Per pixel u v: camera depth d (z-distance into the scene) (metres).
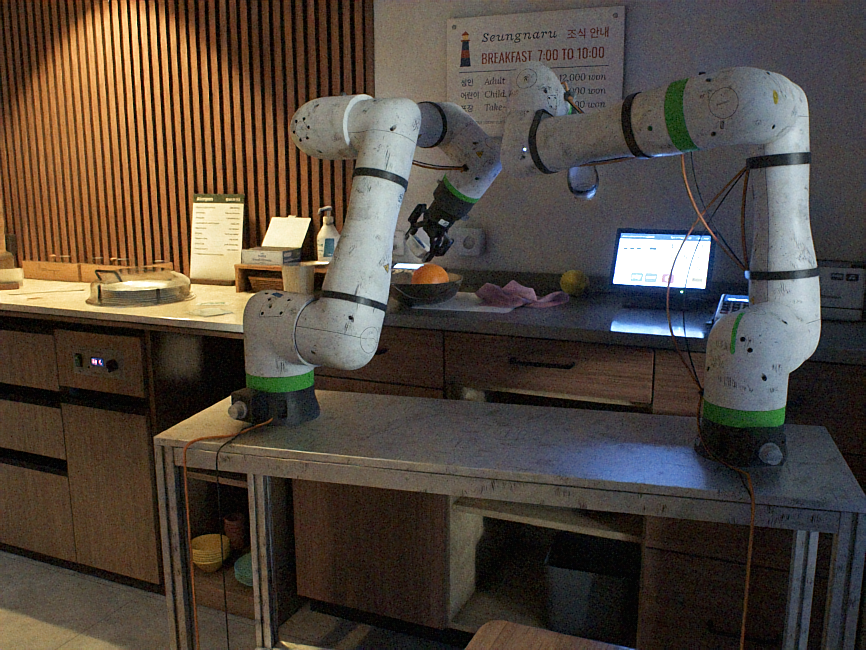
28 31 3.129
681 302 2.152
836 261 1.962
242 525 2.632
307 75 2.672
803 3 2.044
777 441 1.332
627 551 2.222
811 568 1.605
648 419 1.638
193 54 2.820
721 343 1.376
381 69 2.545
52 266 2.959
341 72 2.616
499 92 2.389
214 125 2.837
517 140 1.606
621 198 2.317
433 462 1.410
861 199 2.070
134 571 2.506
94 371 2.420
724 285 2.232
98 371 2.413
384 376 2.098
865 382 1.642
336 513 2.237
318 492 2.249
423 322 2.015
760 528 1.779
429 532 2.127
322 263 2.579
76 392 2.536
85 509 2.546
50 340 2.475
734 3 2.109
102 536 2.537
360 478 1.448
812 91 2.072
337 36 2.586
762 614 1.810
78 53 3.040
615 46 2.234
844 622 1.271
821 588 1.748
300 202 2.769
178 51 2.854
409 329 2.044
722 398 1.387
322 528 2.266
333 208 2.720
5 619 2.370
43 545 2.662
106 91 3.014
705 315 2.006
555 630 2.113
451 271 2.555
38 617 2.382
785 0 2.059
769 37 2.090
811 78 2.067
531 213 2.432
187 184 2.949
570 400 2.472
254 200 2.824
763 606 1.806
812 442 1.495
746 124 1.317
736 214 2.200
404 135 1.532
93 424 2.464
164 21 2.845
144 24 2.883
